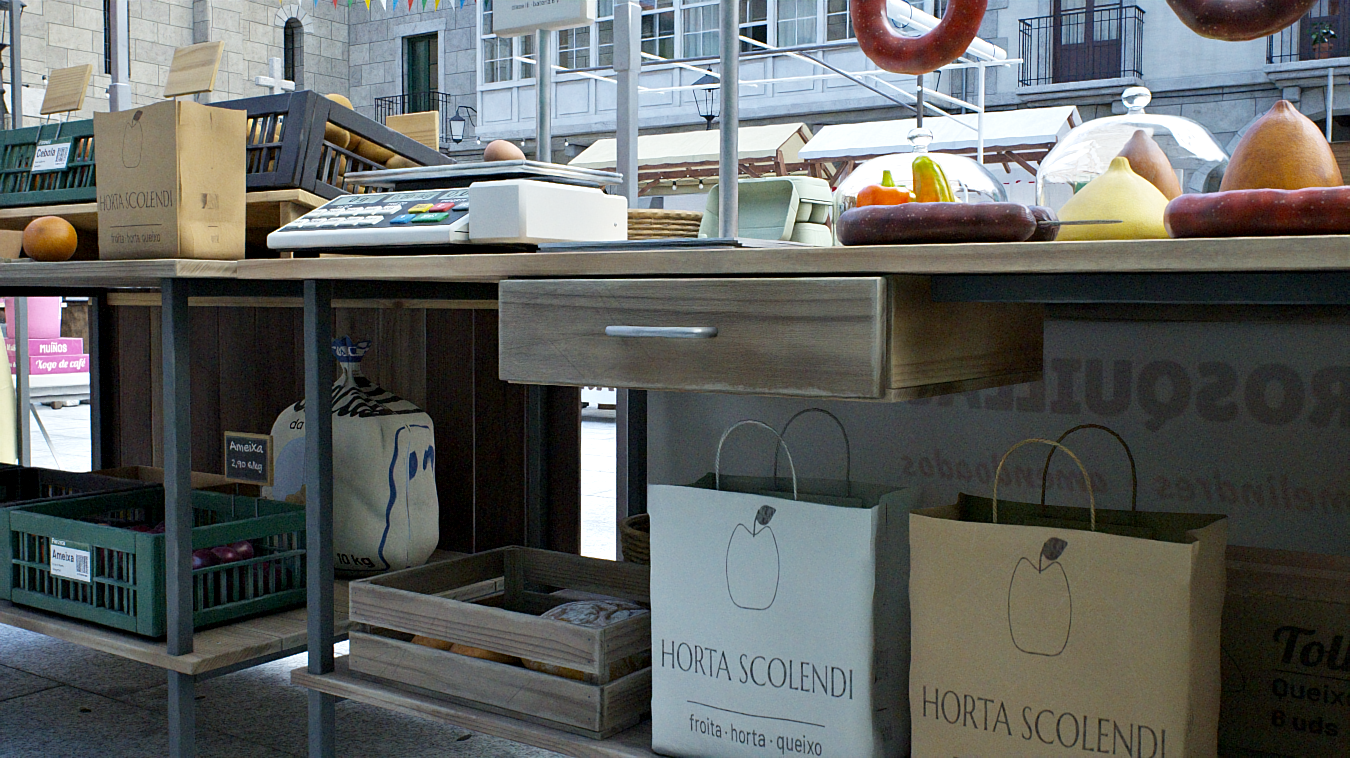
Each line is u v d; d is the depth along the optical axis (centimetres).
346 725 229.7
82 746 218.5
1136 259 97.2
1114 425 178.9
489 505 237.6
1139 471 177.2
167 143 161.2
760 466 211.6
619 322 123.8
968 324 124.5
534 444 227.1
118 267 163.0
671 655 129.8
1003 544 110.3
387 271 142.8
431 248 146.2
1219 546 111.3
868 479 200.6
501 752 216.4
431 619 149.5
